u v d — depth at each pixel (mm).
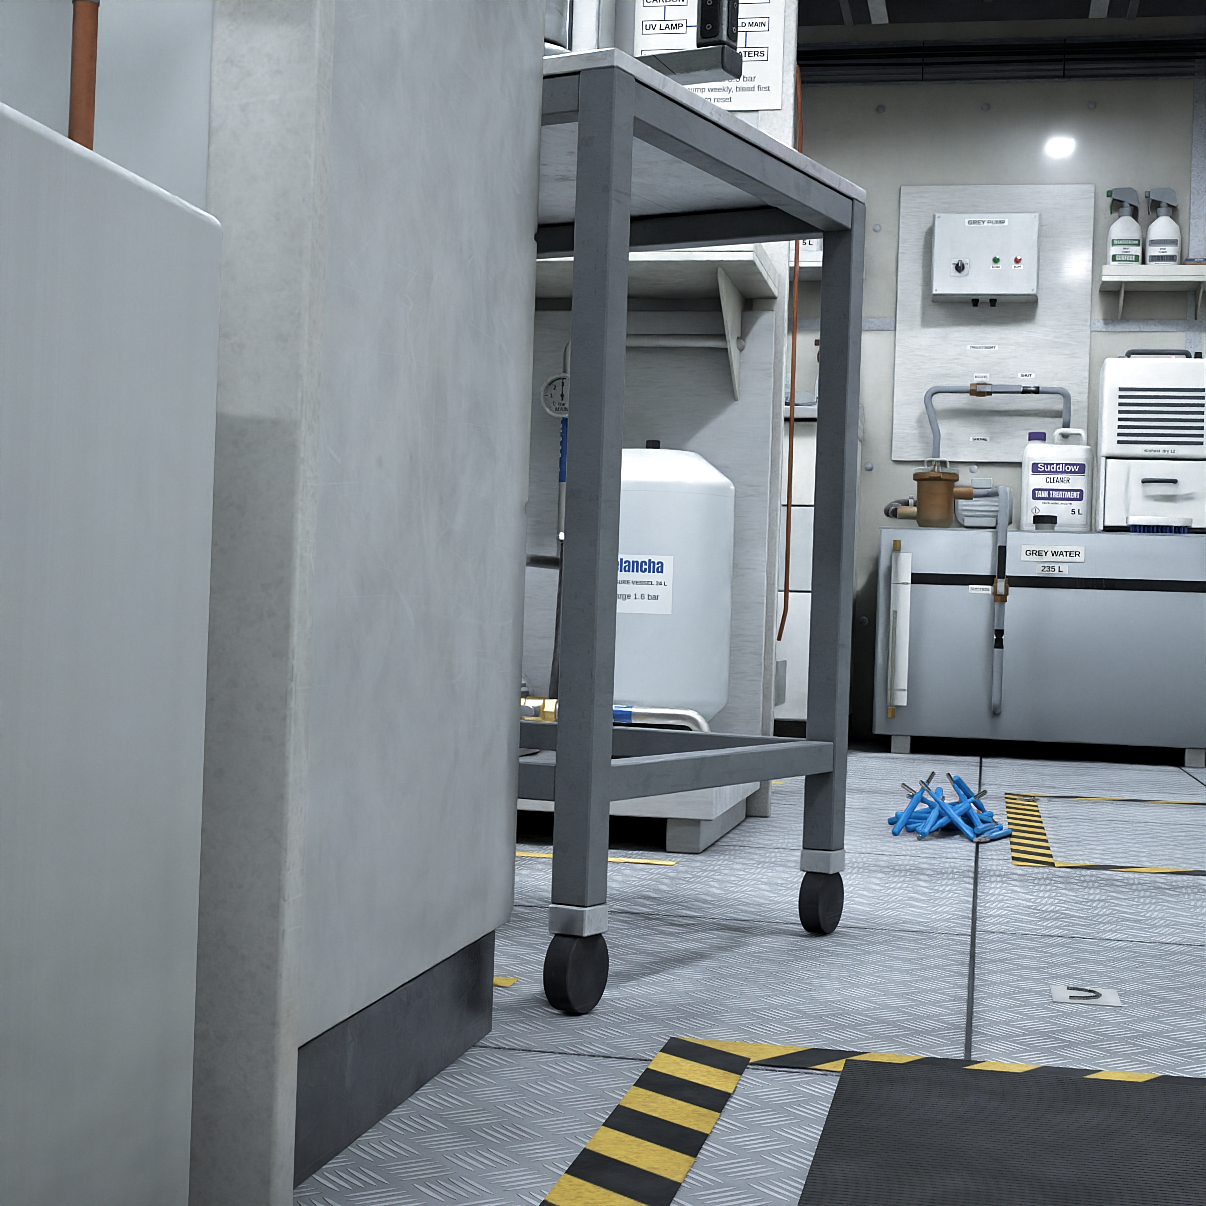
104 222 810
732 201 2055
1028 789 4030
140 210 844
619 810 2708
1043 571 4958
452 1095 1300
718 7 1846
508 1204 1063
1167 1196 1107
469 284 1369
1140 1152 1200
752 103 3264
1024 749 5421
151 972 881
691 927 2053
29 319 750
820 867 2020
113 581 830
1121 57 5426
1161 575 4901
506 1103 1284
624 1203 1069
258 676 998
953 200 5513
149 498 863
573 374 1580
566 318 3291
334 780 1119
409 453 1242
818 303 5603
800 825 3143
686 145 1688
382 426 1185
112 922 840
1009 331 5477
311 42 996
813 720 2030
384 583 1199
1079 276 5440
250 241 1001
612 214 1569
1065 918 2211
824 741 2023
